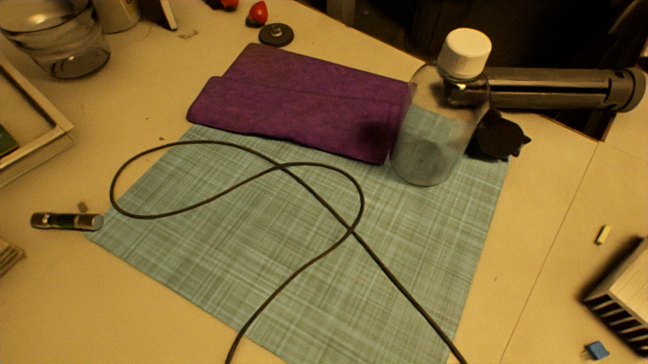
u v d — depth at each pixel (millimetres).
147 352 250
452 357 252
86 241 295
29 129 354
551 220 313
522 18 1911
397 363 248
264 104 371
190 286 274
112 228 300
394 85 398
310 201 317
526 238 303
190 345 253
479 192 326
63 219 290
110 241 293
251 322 258
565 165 346
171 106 380
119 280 277
